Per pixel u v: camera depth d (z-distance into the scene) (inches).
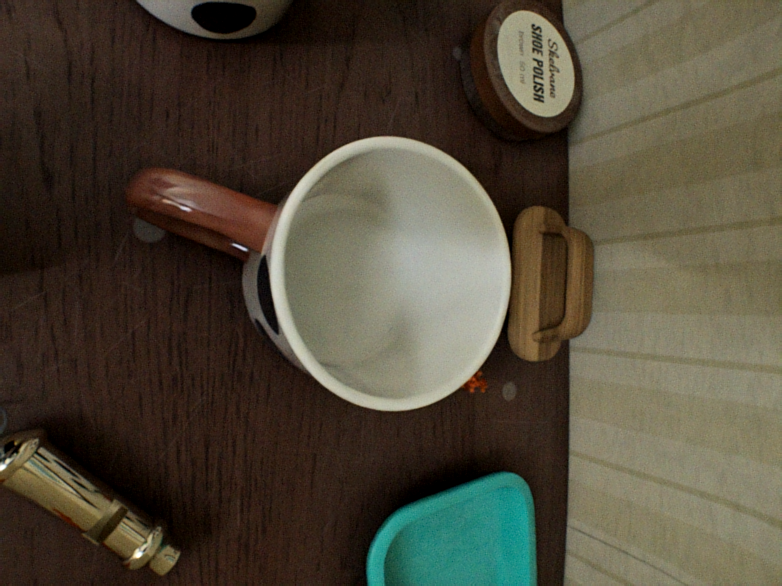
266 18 7.12
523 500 9.36
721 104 8.39
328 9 8.48
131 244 6.84
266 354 7.75
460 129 9.89
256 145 7.78
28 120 6.20
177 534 6.99
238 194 5.69
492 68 9.10
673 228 9.27
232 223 5.60
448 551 9.26
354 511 8.45
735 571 8.08
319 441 8.17
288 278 7.68
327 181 6.69
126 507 6.17
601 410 10.67
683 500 8.81
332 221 8.09
